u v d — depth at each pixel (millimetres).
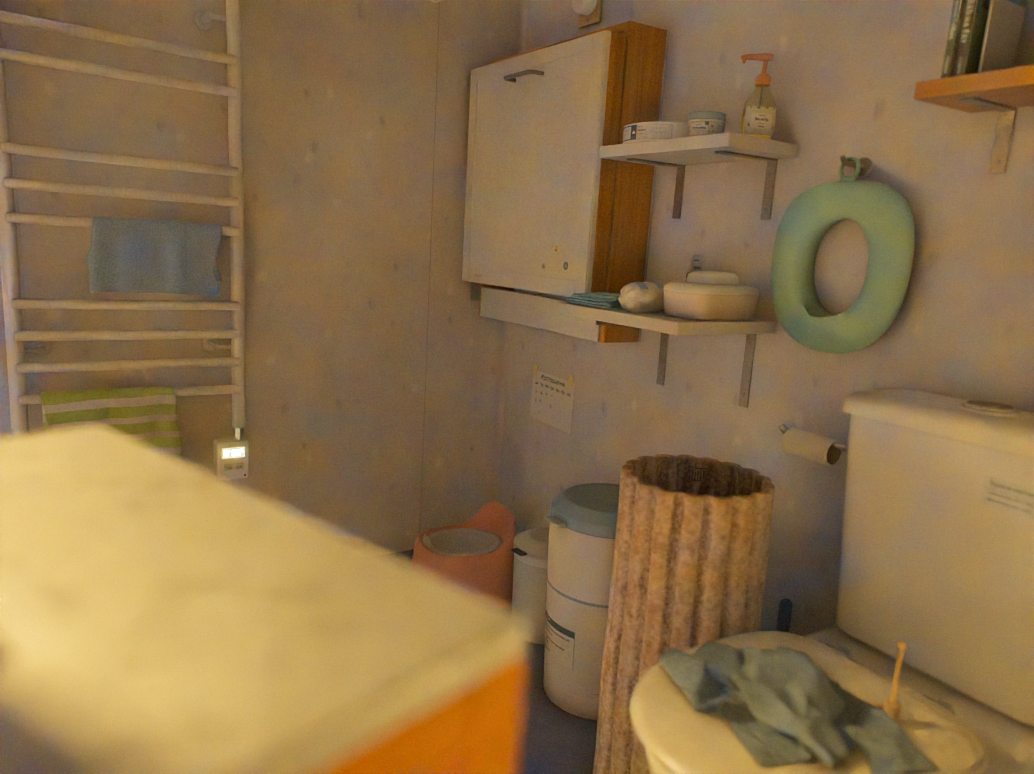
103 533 378
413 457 2388
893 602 1243
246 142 1959
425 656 284
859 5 1430
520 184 2045
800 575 1597
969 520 1131
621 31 1786
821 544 1551
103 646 280
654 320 1511
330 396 2204
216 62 1890
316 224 2092
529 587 2017
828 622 1548
